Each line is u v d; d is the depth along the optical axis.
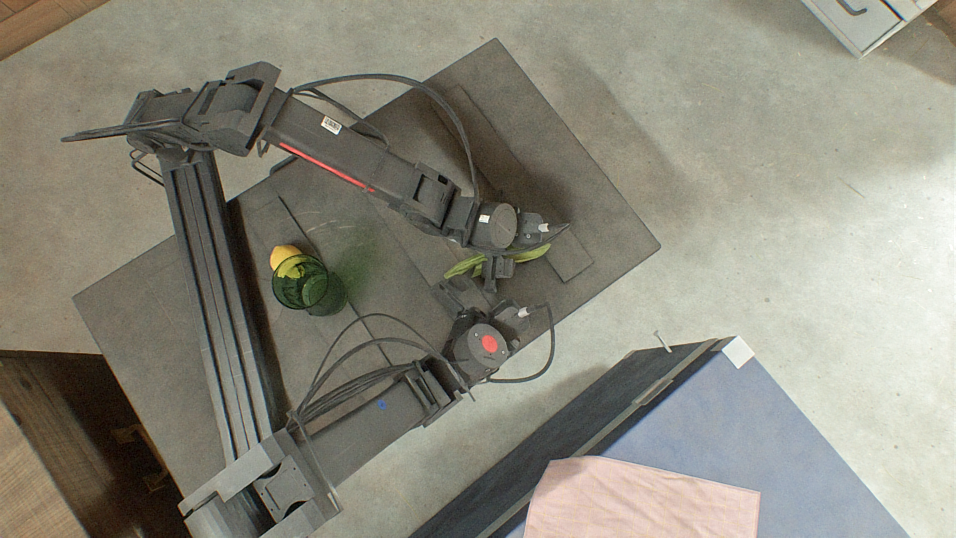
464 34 1.654
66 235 1.486
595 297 0.980
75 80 1.584
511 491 0.991
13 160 1.526
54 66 1.591
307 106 0.566
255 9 1.651
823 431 1.436
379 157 0.611
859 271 1.532
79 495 0.781
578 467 0.815
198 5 1.648
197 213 0.846
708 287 1.509
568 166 0.931
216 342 0.805
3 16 1.492
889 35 1.535
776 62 1.667
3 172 1.518
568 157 0.934
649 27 1.679
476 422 1.414
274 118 0.546
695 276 1.515
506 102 0.953
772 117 1.626
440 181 0.696
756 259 1.531
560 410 1.363
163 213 1.507
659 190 1.566
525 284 0.885
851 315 1.505
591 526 0.790
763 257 1.533
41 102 1.566
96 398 0.970
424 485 1.377
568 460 0.843
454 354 0.634
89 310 0.855
